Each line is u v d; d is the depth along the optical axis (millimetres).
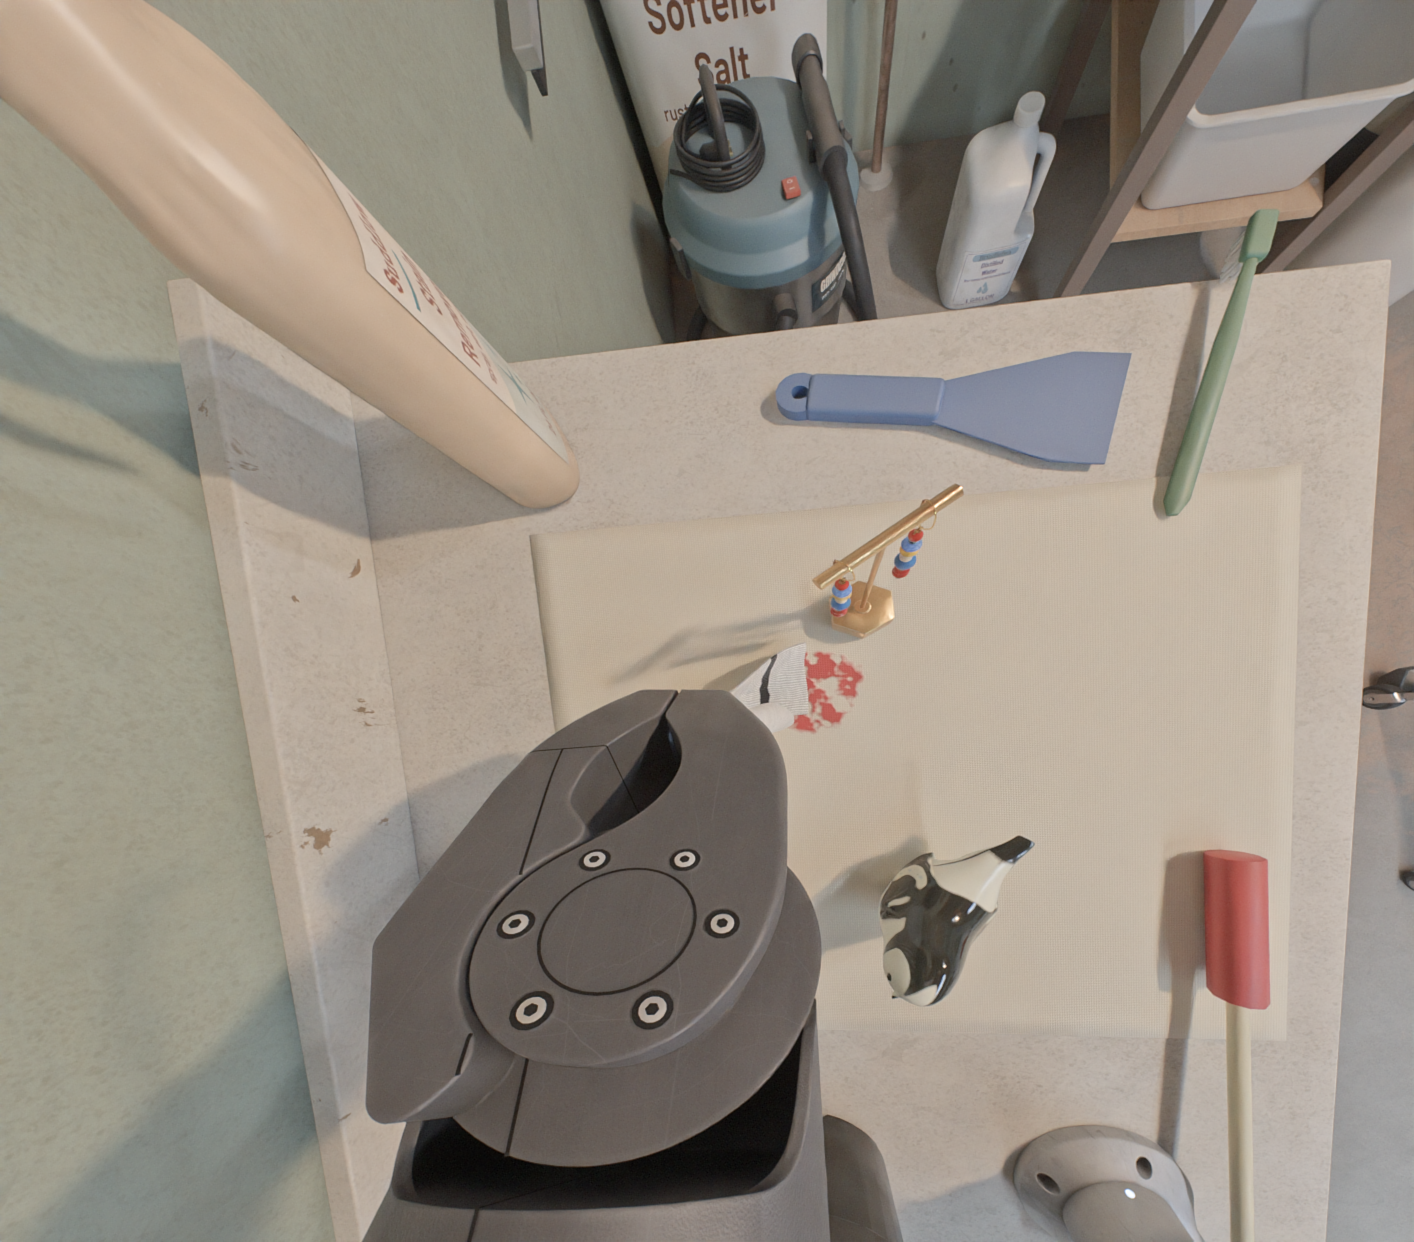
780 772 100
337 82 316
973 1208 304
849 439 261
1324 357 235
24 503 183
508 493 259
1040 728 267
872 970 293
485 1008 59
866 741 278
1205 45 569
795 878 89
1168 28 695
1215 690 256
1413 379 960
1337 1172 1149
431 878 75
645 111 803
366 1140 274
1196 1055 279
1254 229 219
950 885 233
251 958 246
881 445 260
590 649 288
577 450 277
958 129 983
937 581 264
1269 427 241
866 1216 243
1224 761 259
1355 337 233
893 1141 305
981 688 268
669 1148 93
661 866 78
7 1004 174
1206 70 592
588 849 81
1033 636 262
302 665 253
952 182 1004
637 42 714
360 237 146
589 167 689
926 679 271
